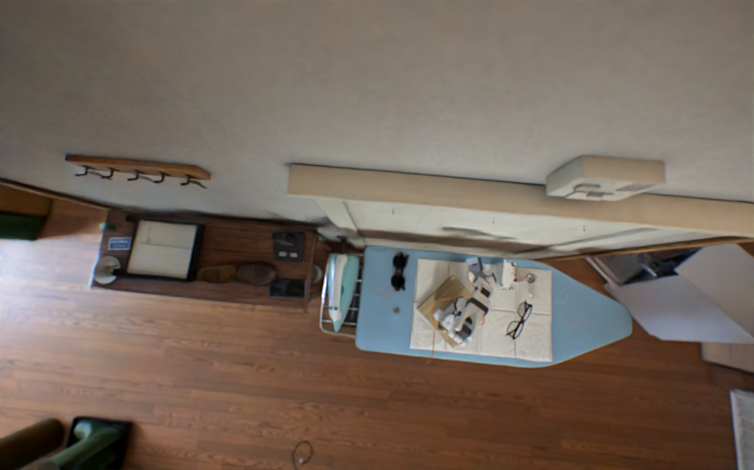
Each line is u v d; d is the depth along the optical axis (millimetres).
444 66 270
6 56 317
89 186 934
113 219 1217
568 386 1782
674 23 208
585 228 777
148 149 556
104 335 1868
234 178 692
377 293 1045
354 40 250
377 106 344
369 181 543
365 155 487
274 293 1147
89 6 241
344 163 532
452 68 272
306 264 1174
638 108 303
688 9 197
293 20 236
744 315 1252
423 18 223
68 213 2013
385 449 1734
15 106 432
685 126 326
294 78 308
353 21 231
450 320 937
